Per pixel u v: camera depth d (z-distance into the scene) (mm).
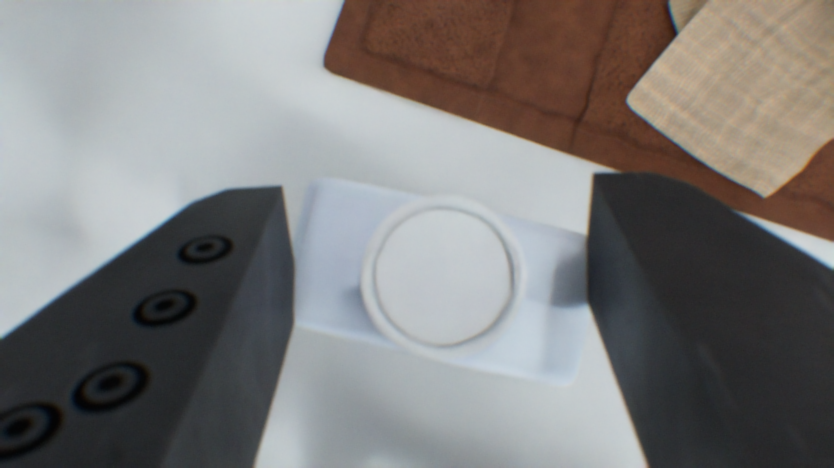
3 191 218
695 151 211
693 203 108
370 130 218
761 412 68
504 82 216
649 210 107
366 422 210
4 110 220
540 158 216
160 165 218
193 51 221
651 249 96
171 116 219
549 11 218
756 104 212
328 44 218
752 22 208
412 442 209
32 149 219
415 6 219
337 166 217
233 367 89
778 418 67
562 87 216
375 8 219
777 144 208
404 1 219
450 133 217
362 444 209
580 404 209
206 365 79
